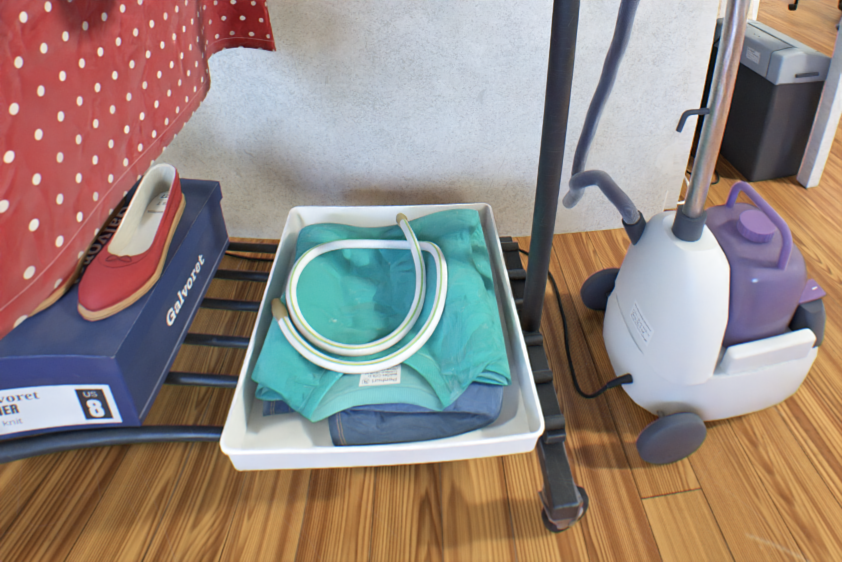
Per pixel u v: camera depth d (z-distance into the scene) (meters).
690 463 0.547
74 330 0.415
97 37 0.368
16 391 0.403
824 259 0.903
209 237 0.654
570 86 0.523
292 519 0.480
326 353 0.508
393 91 0.903
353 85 0.892
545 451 0.478
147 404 0.444
